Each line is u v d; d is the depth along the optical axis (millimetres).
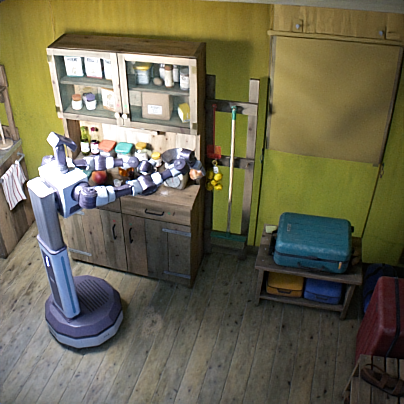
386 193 3045
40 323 3379
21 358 3115
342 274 2906
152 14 3133
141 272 3622
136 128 3472
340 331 2987
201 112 3093
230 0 2797
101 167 3105
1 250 3954
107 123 3296
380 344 2318
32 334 3294
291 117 3063
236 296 3411
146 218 3320
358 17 2613
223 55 3067
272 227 3349
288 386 2698
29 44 3640
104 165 3119
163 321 3297
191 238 3279
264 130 3201
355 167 3054
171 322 3281
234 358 2950
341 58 2748
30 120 4005
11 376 2987
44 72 3707
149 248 3456
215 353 3006
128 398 2783
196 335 3157
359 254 3028
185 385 2821
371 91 2732
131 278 3693
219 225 3755
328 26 2710
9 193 3815
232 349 3014
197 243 3523
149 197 3223
